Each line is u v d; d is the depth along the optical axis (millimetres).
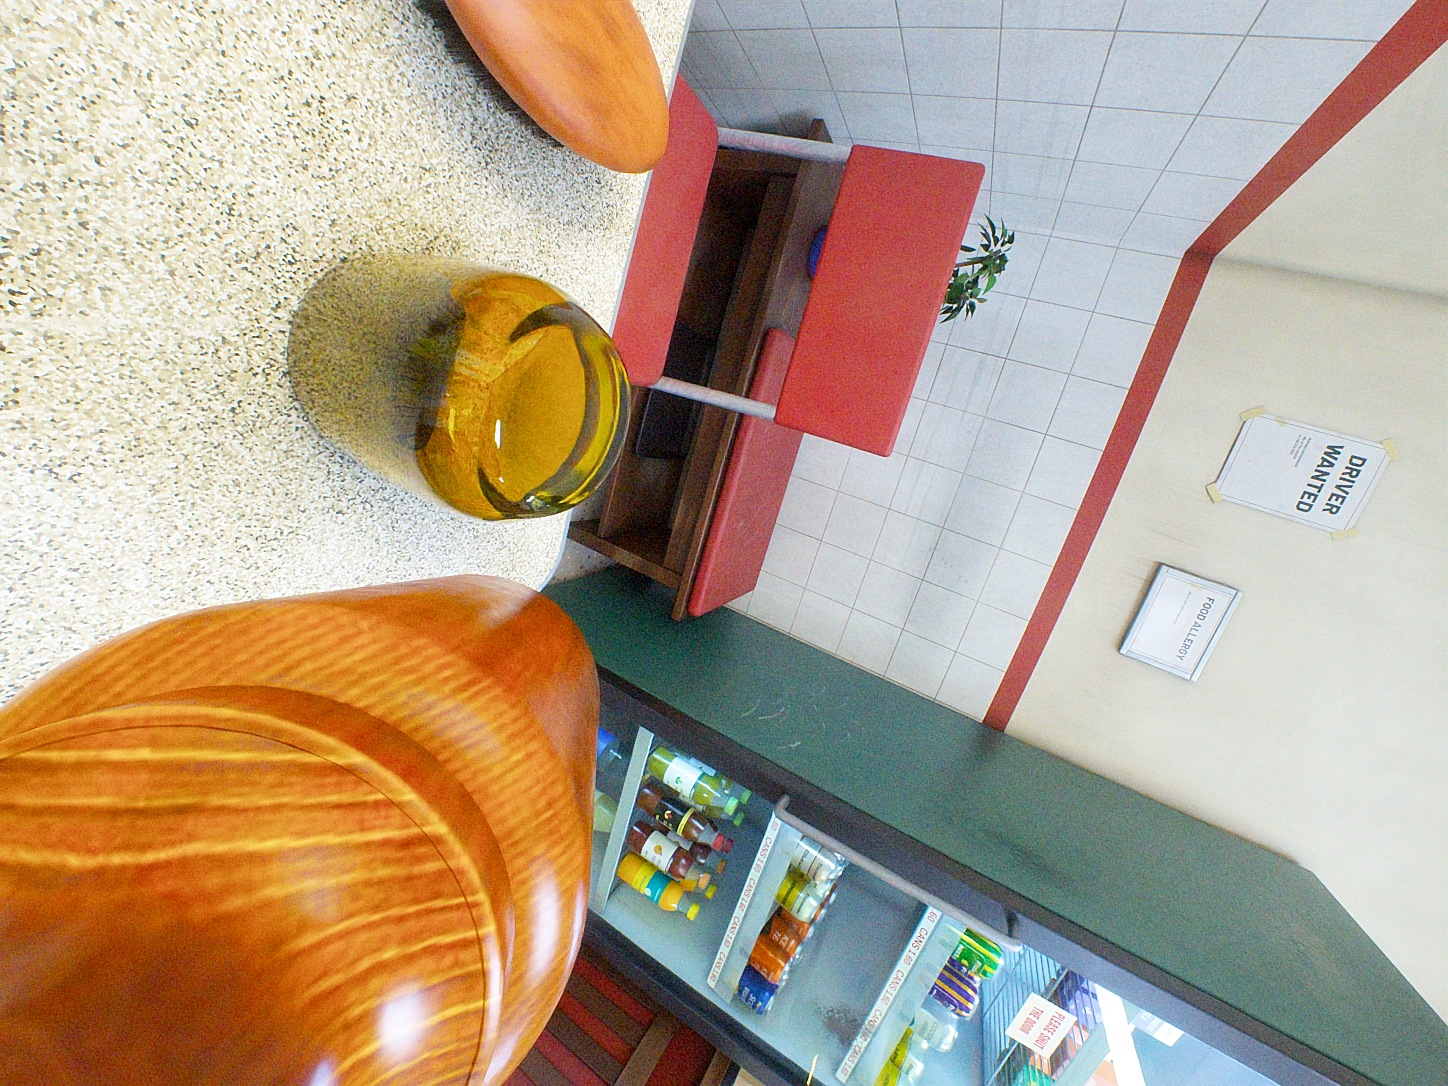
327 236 144
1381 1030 679
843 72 866
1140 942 734
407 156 154
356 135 141
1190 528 1114
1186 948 744
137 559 131
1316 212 810
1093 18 618
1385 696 991
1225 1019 637
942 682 1384
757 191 1171
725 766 924
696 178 651
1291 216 841
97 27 95
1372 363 951
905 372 638
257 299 135
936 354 1306
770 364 1088
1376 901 1023
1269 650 1071
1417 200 709
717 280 1387
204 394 132
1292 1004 687
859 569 1450
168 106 108
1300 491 1019
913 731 1186
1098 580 1203
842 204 626
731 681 1175
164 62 104
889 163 600
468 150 169
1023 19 653
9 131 91
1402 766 988
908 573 1394
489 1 127
